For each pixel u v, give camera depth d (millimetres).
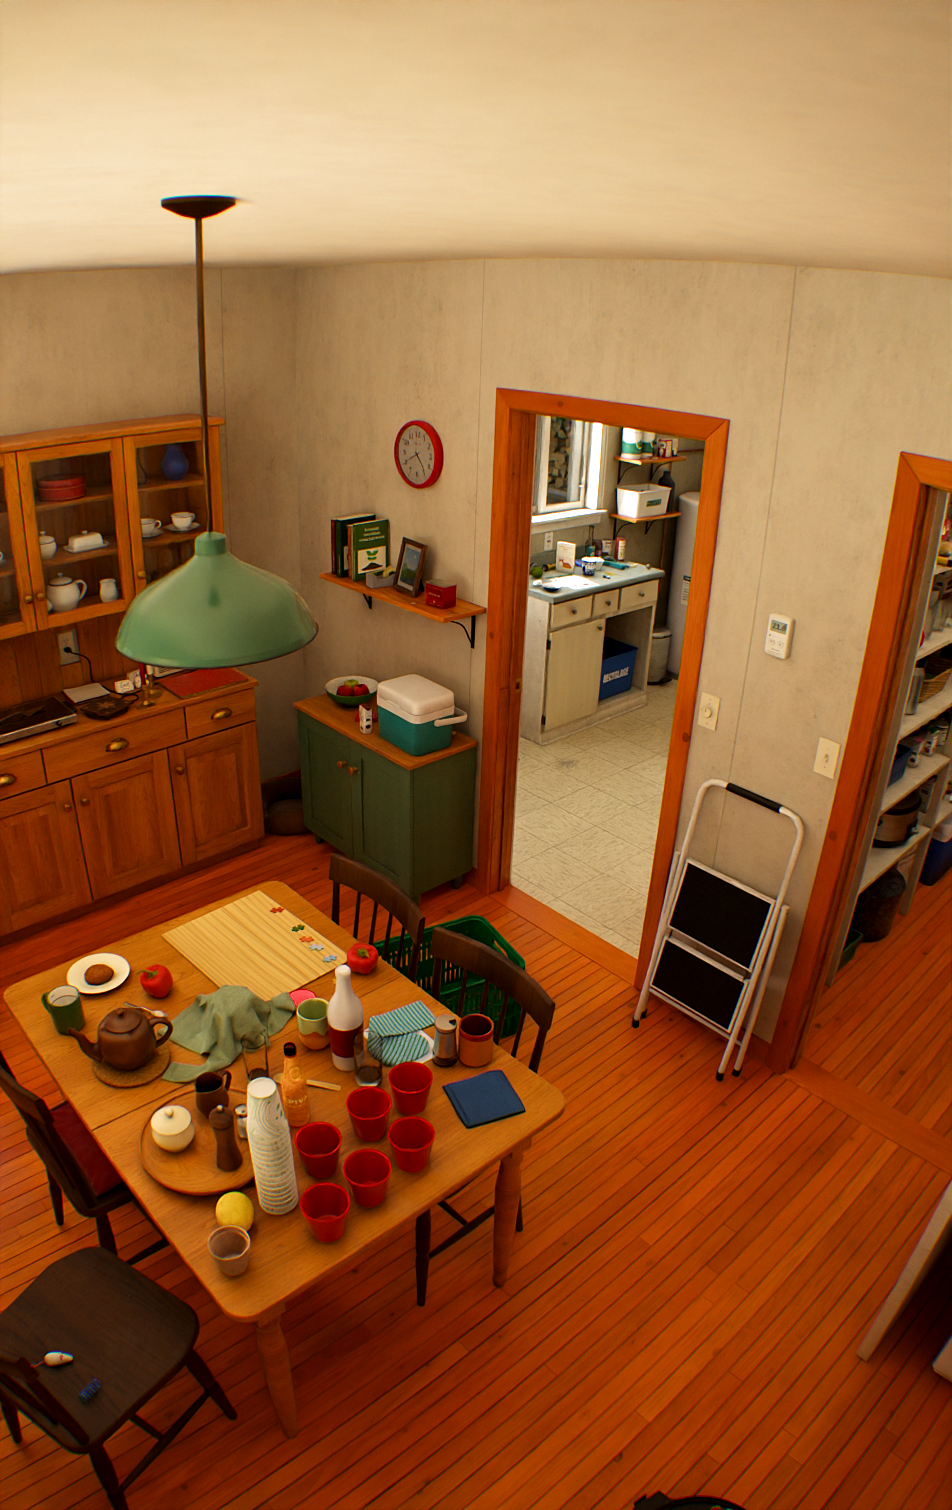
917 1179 2744
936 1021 3426
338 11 487
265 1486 1889
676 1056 3281
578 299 2877
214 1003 2234
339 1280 2436
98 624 3881
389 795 3862
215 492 3727
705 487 2748
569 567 5556
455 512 3610
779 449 2543
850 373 2312
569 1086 3150
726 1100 3086
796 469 2524
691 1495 1789
